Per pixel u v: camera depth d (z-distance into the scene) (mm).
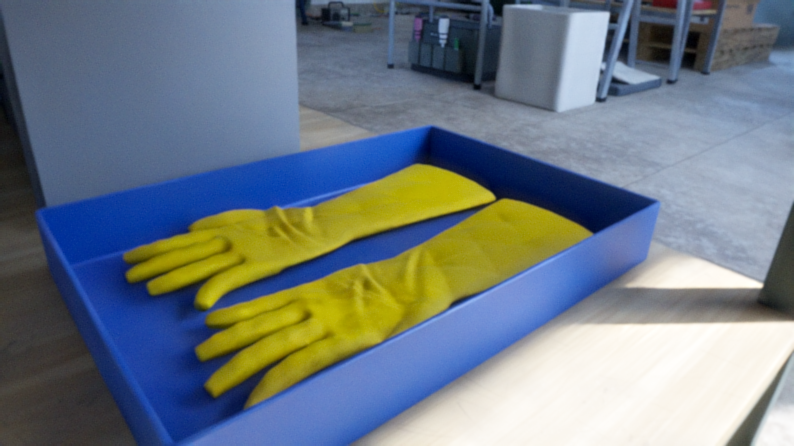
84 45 480
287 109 646
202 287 399
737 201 1185
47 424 303
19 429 299
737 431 486
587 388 349
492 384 350
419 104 1882
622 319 420
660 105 2031
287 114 648
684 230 1039
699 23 2795
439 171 625
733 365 372
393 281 414
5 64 501
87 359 356
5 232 512
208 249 444
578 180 541
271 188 559
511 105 1921
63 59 472
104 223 459
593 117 1815
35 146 481
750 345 393
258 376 343
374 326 363
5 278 439
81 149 508
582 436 312
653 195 1198
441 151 679
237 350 365
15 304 407
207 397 325
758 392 361
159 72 533
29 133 474
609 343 392
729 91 2364
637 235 469
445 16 2202
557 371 363
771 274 433
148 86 530
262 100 620
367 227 505
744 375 363
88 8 471
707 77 2672
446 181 599
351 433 297
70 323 390
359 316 368
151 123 545
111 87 508
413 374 316
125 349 361
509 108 1879
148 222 485
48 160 492
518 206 545
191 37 542
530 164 581
